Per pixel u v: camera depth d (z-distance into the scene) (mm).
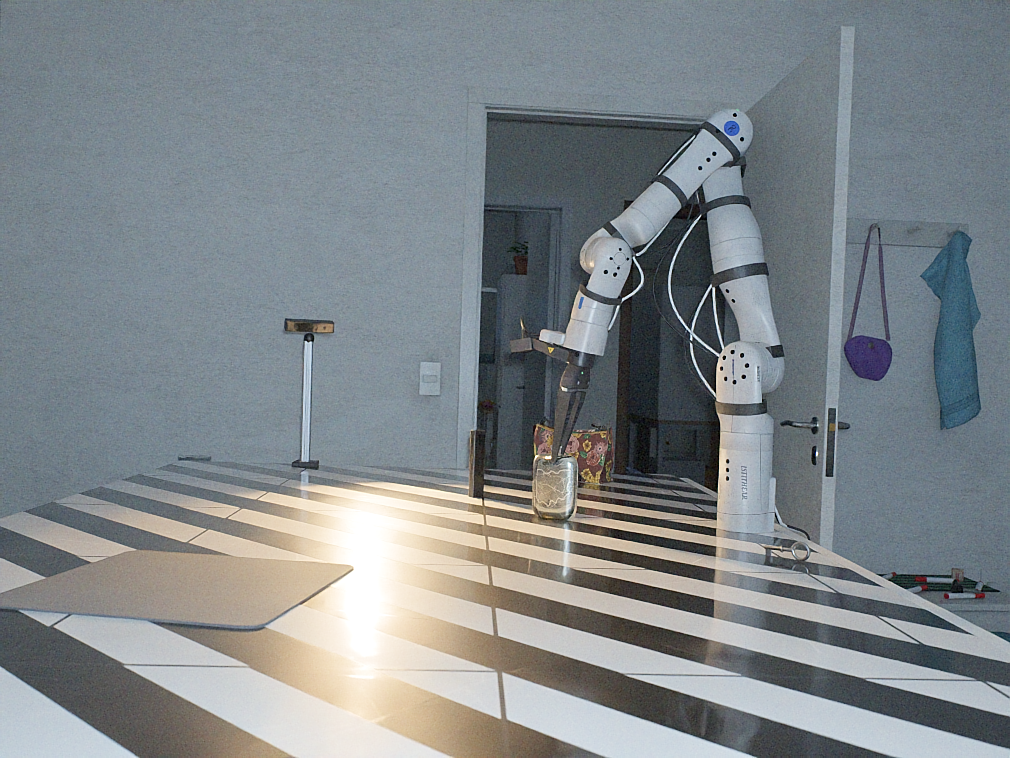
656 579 1214
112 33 3118
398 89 3209
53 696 729
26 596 1013
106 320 3143
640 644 921
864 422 3395
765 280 1638
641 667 849
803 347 2581
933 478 3425
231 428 3191
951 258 3316
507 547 1398
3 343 3115
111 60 3120
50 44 3101
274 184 3180
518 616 1010
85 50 3112
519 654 876
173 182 3150
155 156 3142
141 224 3145
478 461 1928
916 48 3372
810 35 3335
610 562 1313
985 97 3401
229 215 3170
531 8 3242
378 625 957
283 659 838
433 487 2060
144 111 3135
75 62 3110
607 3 3266
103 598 1016
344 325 3215
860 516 3404
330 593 1083
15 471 3131
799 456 2585
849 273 3374
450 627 959
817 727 717
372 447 3236
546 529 1567
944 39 3381
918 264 3396
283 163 3181
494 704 743
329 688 767
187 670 800
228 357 3183
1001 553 3458
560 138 5217
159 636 894
